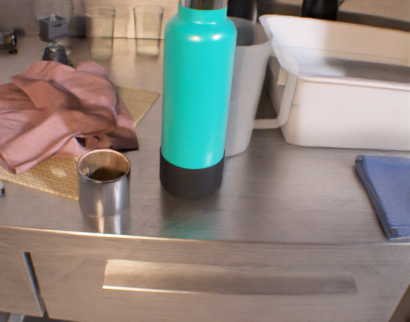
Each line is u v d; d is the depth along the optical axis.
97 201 0.480
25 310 0.576
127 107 0.692
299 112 0.605
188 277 0.515
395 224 0.505
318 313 0.584
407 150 0.659
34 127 0.587
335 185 0.578
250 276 0.523
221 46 0.425
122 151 0.602
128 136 0.624
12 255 0.512
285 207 0.535
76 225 0.481
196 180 0.507
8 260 0.517
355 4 0.925
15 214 0.484
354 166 0.617
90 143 0.599
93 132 0.606
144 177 0.561
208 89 0.446
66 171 0.550
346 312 0.586
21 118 0.640
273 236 0.493
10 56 0.844
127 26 0.933
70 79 0.707
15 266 0.523
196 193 0.518
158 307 0.567
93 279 0.535
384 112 0.607
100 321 0.586
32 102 0.683
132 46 0.911
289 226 0.508
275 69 0.609
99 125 0.608
